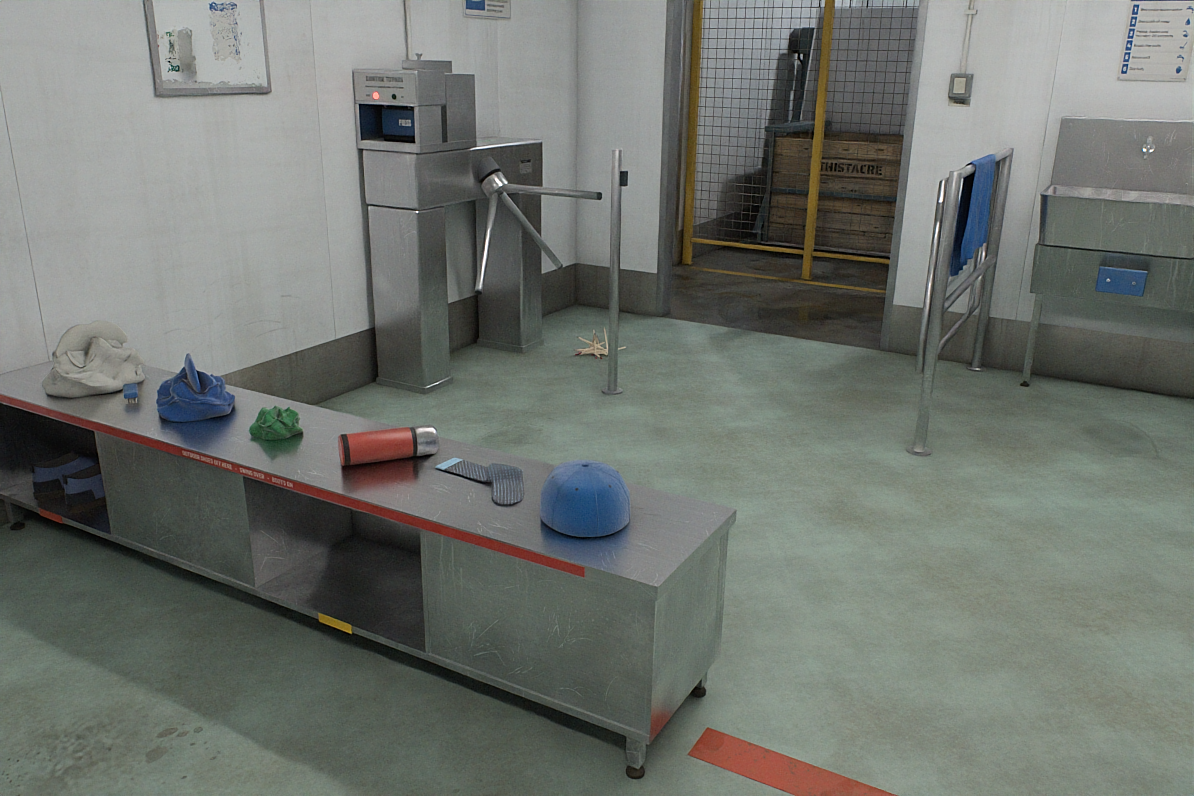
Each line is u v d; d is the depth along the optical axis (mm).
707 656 2058
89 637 2329
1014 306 4420
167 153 3129
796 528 2940
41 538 2796
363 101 3773
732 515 2008
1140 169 3950
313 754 1953
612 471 1958
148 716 2056
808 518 3006
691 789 1878
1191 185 3879
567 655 1893
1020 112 4188
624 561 1804
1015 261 4365
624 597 1783
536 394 4070
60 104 2801
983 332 4444
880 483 3266
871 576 2672
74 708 2077
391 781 1884
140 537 2515
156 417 2471
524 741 2002
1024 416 3918
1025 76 4141
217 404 2458
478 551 1933
